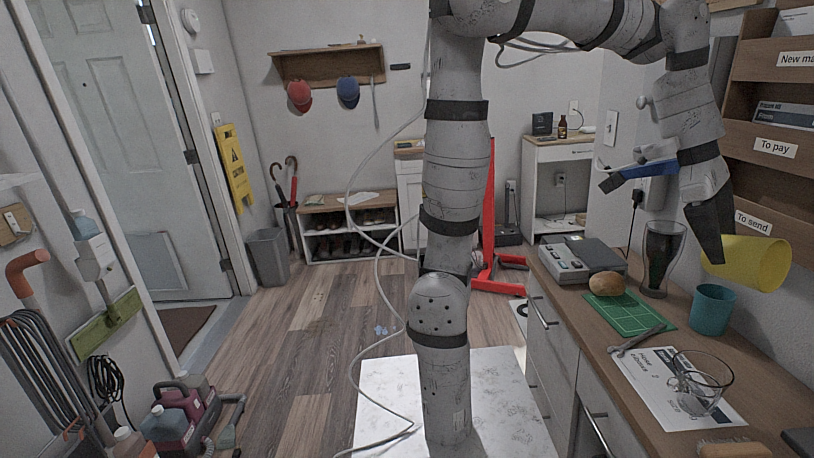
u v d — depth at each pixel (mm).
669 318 908
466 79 487
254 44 2869
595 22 467
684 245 996
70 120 1414
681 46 517
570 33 468
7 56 1222
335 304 2628
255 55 2899
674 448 614
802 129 659
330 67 2934
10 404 1144
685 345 823
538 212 3495
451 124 480
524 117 3152
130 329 1636
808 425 632
